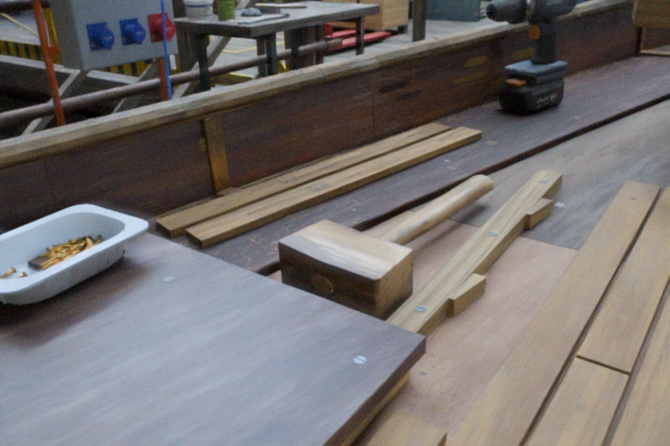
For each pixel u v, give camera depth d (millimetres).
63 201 755
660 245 692
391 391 506
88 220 683
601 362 522
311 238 649
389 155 966
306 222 797
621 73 1356
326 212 821
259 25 2208
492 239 705
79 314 556
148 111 802
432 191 863
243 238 767
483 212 818
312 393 454
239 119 893
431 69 1116
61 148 733
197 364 487
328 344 509
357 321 539
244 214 802
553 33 1125
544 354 533
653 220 746
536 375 510
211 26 2282
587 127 1070
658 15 813
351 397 449
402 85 1080
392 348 502
